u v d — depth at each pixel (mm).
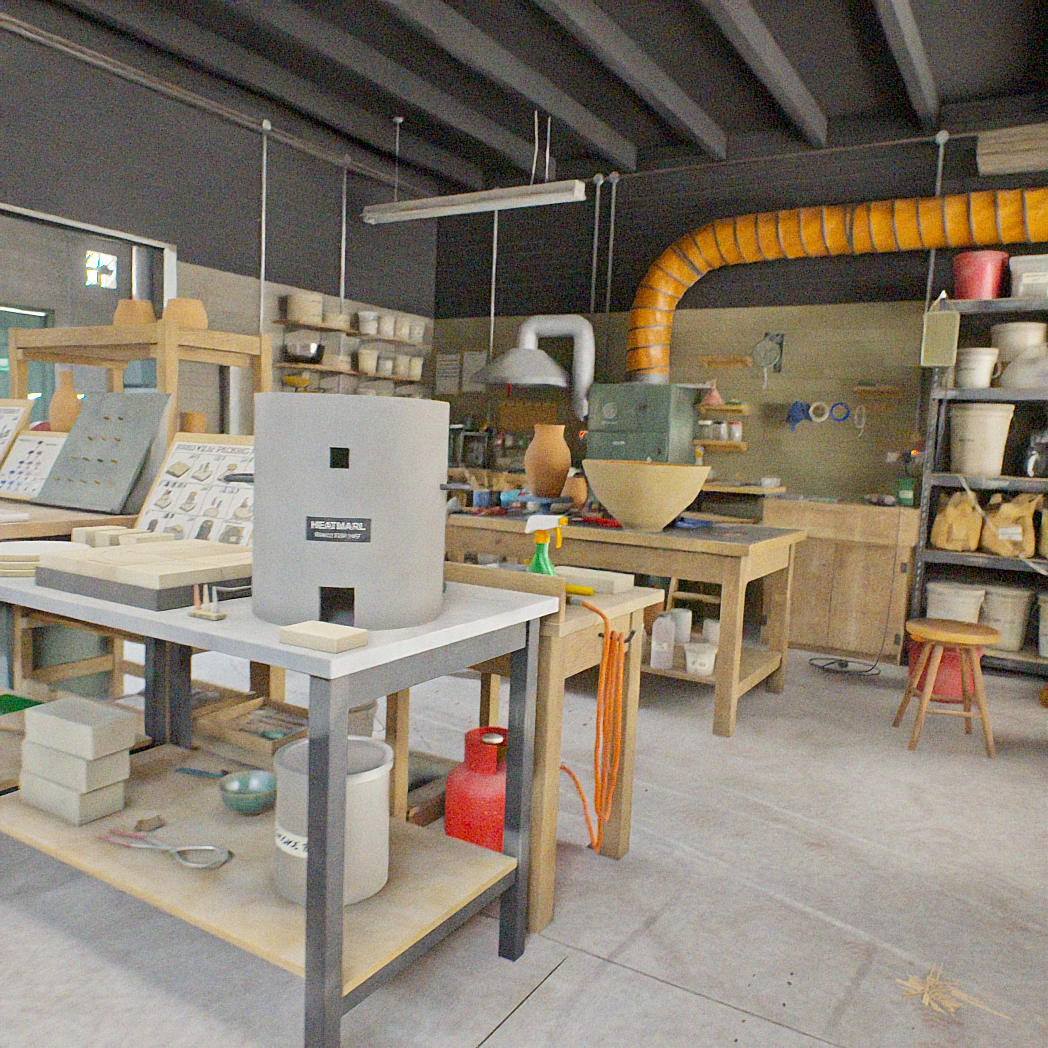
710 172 5626
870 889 2290
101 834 1879
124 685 3641
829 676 4456
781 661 4065
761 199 5471
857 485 5292
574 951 1956
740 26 3812
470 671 4256
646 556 3572
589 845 2466
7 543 1988
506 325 6487
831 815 2749
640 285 5543
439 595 1595
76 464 2500
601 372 6116
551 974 1868
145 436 2406
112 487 2376
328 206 5755
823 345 5339
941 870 2412
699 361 5748
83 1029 1630
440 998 1771
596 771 2032
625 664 2338
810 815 2743
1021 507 4451
